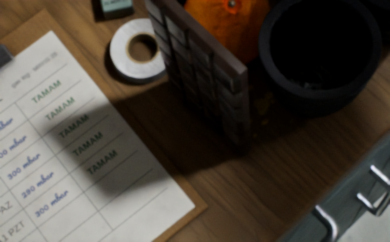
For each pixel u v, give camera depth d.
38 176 0.648
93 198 0.639
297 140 0.646
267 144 0.647
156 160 0.645
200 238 0.626
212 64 0.504
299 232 0.831
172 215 0.629
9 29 0.698
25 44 0.688
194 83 0.580
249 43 0.625
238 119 0.557
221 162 0.645
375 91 0.655
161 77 0.671
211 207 0.634
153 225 0.628
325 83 0.649
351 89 0.557
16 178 0.649
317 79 0.650
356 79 0.559
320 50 0.642
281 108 0.656
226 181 0.640
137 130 0.655
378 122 0.646
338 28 0.611
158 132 0.657
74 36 0.691
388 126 0.645
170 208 0.631
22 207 0.641
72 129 0.659
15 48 0.687
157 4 0.501
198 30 0.491
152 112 0.663
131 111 0.665
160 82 0.671
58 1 0.703
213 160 0.646
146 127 0.659
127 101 0.668
